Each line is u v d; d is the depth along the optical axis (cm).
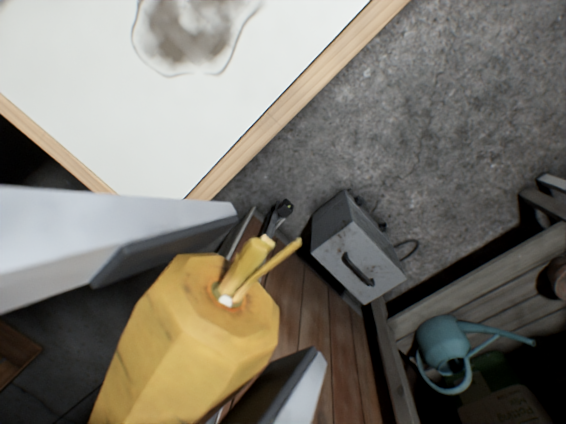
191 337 5.1
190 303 5.5
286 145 109.5
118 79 23.8
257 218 115.9
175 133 25.1
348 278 92.3
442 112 98.1
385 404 96.9
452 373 93.7
